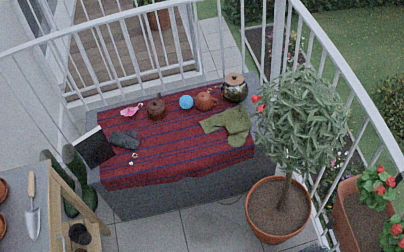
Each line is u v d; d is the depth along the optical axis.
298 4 1.289
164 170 1.482
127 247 1.812
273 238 1.504
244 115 1.587
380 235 0.752
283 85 0.949
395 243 0.685
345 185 0.930
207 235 1.822
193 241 1.808
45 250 1.016
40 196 1.142
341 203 0.893
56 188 1.258
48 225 1.073
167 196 1.752
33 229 1.060
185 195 1.794
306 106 0.930
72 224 1.685
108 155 1.510
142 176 1.490
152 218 1.907
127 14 1.344
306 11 1.257
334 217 0.982
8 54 1.310
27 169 1.217
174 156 1.509
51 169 1.256
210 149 1.513
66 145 1.815
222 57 1.692
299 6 1.280
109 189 1.527
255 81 1.728
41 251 1.014
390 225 0.737
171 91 1.738
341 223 0.916
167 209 1.892
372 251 0.825
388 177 0.779
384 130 0.903
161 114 1.612
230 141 1.524
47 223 1.076
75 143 1.338
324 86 0.952
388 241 0.716
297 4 1.289
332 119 0.883
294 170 1.000
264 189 1.661
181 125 1.605
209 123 1.590
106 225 1.822
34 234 1.048
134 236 1.849
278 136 1.016
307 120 0.872
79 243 1.552
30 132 1.866
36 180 1.184
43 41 1.322
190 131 1.580
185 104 1.613
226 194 1.903
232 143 1.516
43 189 1.159
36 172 1.205
